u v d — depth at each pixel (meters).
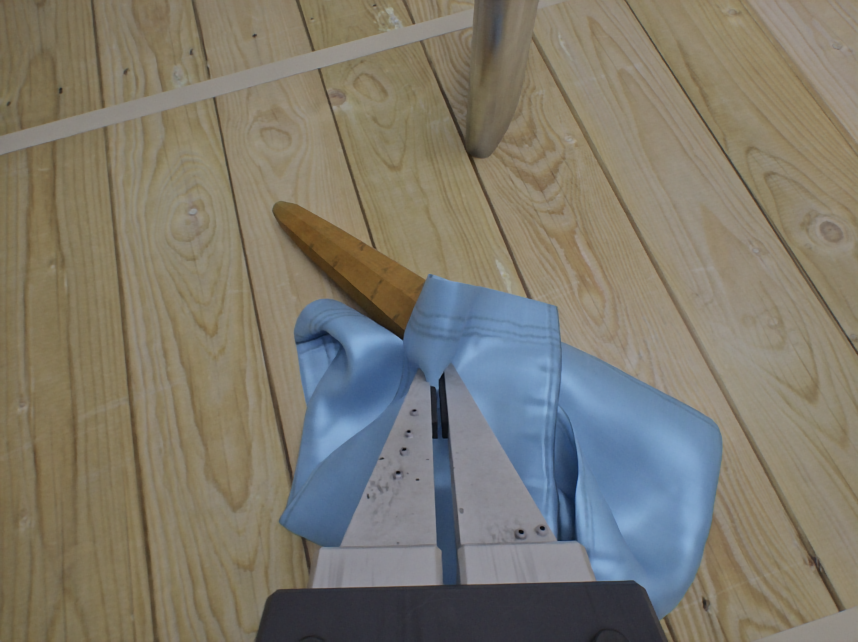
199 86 0.274
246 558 0.190
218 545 0.192
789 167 0.239
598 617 0.073
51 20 0.299
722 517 0.187
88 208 0.250
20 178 0.258
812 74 0.258
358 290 0.202
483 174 0.246
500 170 0.246
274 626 0.073
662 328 0.214
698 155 0.244
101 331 0.226
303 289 0.228
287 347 0.219
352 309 0.207
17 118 0.273
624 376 0.202
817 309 0.214
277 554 0.190
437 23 0.283
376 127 0.259
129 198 0.251
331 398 0.196
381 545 0.103
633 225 0.232
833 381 0.203
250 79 0.275
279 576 0.187
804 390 0.202
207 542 0.192
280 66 0.277
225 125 0.264
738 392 0.203
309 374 0.213
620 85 0.262
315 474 0.185
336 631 0.072
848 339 0.209
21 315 0.230
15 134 0.268
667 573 0.165
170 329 0.224
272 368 0.216
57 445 0.208
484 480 0.120
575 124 0.254
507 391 0.181
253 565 0.189
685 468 0.182
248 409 0.210
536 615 0.074
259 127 0.263
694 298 0.218
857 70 0.258
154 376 0.217
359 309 0.224
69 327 0.227
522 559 0.097
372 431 0.176
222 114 0.267
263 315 0.225
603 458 0.187
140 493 0.200
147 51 0.286
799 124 0.248
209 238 0.240
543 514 0.173
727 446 0.196
